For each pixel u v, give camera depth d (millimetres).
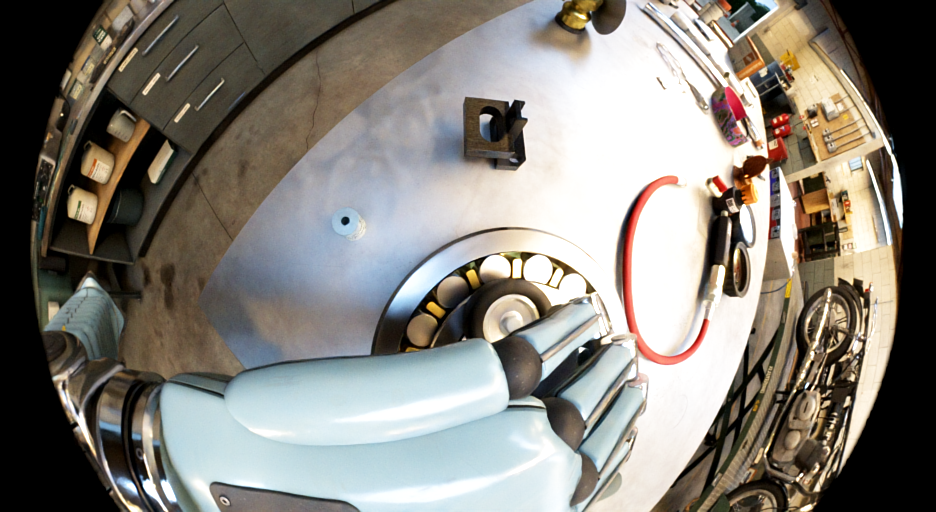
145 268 781
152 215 743
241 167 999
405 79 279
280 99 1078
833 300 527
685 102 387
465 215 268
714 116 413
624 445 83
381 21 1247
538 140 296
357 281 241
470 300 177
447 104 283
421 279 180
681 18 434
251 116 1036
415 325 179
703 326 288
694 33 436
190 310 845
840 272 988
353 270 241
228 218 958
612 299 204
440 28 1303
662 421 278
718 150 390
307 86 1114
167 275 828
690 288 315
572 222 288
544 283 203
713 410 303
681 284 311
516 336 67
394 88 275
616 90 340
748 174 351
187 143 755
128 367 600
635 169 320
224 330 203
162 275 817
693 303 313
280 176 1036
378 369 52
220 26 509
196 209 919
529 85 308
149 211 738
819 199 1997
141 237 707
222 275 212
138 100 348
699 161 363
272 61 918
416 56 1242
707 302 301
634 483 257
